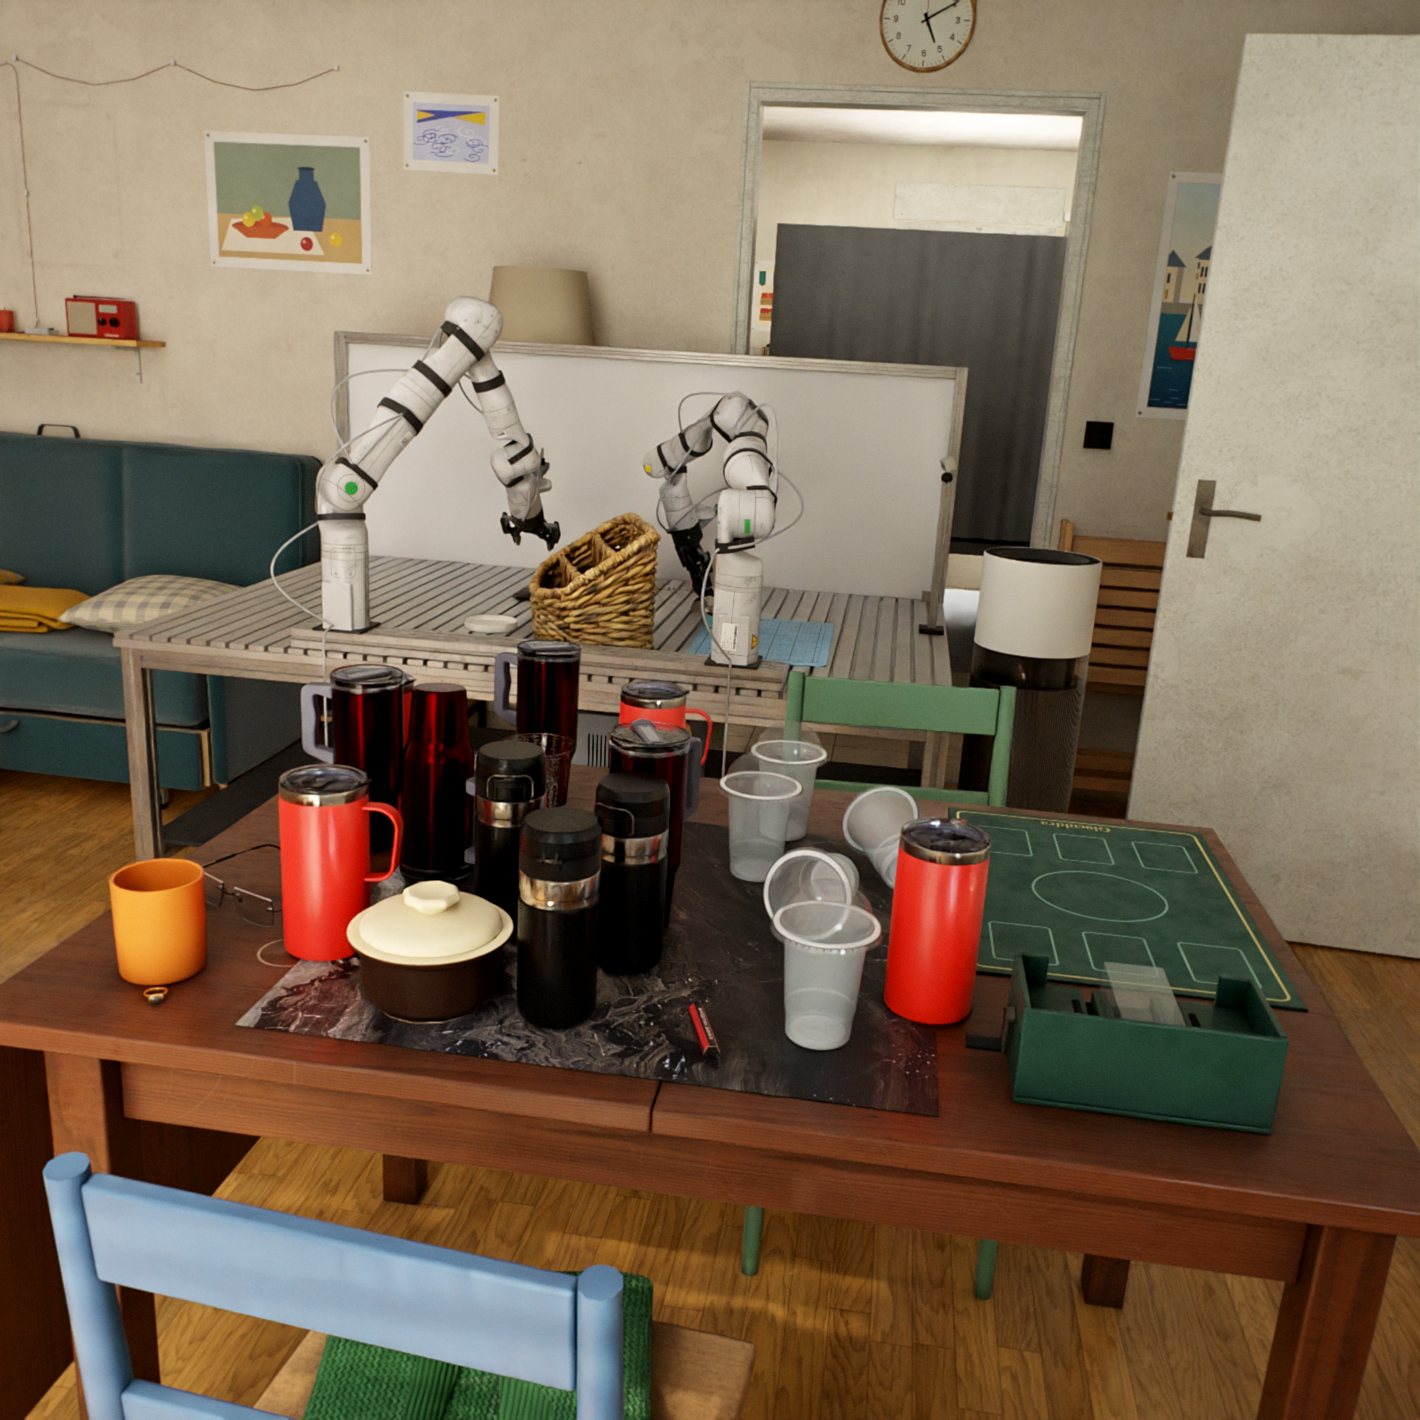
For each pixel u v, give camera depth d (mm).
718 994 1242
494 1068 1097
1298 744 3068
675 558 3617
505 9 3808
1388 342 2811
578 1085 1079
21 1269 1268
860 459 3471
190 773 3587
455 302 2589
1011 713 2075
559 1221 2038
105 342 4079
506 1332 733
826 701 2095
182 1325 1784
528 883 1126
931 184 7403
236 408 4250
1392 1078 2601
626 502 3595
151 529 4146
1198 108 3610
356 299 4097
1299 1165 1027
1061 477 3925
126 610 3658
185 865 1244
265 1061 1096
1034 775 2692
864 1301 1904
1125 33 3588
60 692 3579
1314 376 2859
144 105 4035
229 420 4264
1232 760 3111
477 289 4034
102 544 4181
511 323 3677
